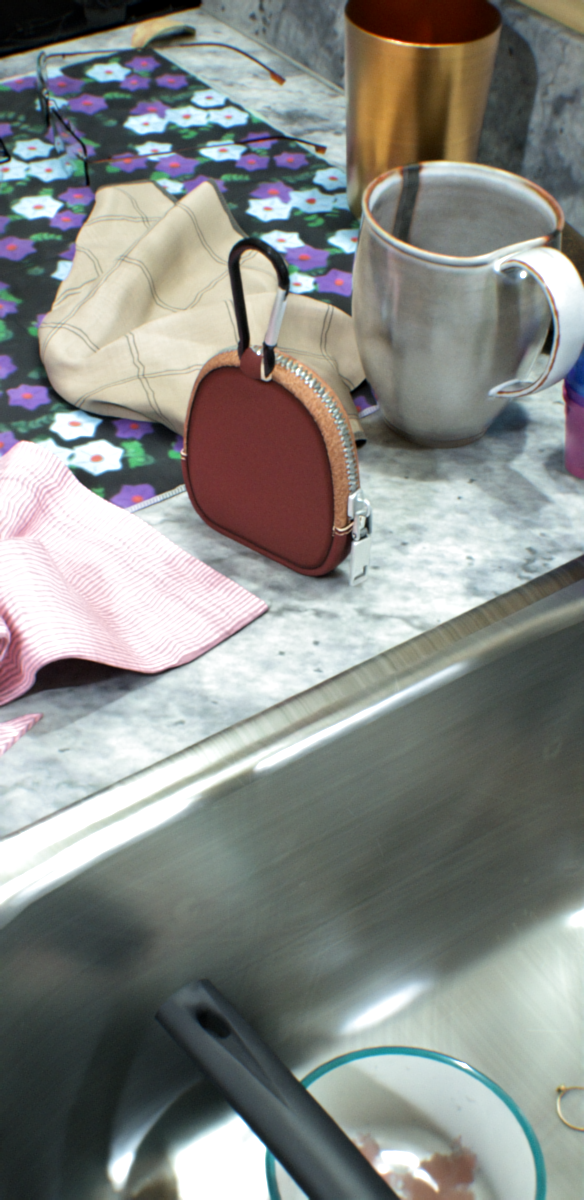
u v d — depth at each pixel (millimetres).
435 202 813
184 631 718
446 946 796
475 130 919
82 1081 689
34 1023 649
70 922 639
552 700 757
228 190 997
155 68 1111
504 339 766
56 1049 668
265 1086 641
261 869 695
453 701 718
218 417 729
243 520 752
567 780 794
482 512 788
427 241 826
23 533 749
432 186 806
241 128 1054
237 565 755
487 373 777
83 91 1083
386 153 914
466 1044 778
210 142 1039
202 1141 732
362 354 800
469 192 809
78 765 666
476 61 886
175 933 682
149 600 731
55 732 678
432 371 775
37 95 1077
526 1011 792
